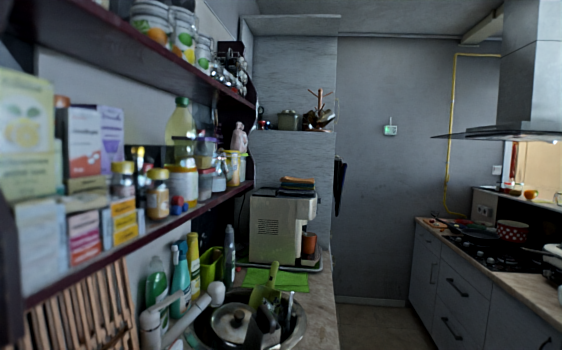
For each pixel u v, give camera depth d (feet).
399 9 6.371
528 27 4.693
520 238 5.390
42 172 1.010
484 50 7.568
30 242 0.877
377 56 7.894
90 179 1.386
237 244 5.151
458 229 6.073
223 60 3.625
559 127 4.208
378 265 8.355
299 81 5.906
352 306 8.369
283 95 5.964
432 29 7.312
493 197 6.936
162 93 2.723
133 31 1.323
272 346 2.590
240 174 3.866
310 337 2.745
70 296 1.701
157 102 2.646
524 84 4.769
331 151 5.097
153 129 2.607
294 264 4.322
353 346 6.591
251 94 4.084
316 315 3.131
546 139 5.013
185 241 3.069
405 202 8.129
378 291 8.417
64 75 1.624
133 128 2.311
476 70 7.634
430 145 7.930
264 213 4.306
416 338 6.918
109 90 2.007
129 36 1.308
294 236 4.285
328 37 5.772
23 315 0.832
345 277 8.490
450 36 7.547
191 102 3.375
